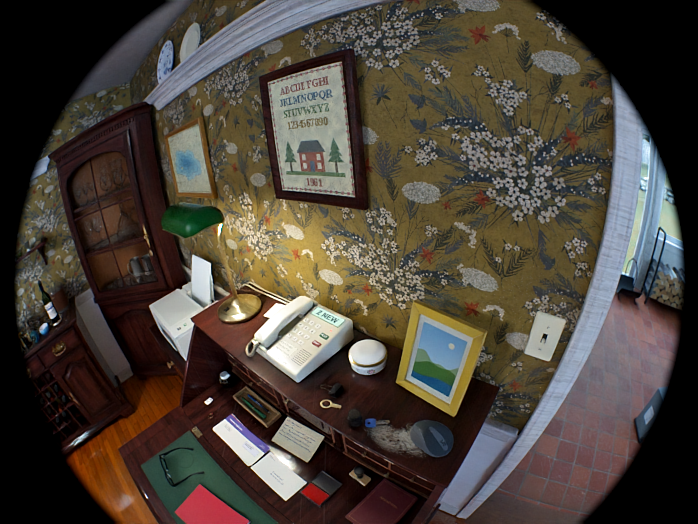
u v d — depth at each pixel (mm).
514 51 327
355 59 515
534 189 436
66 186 1179
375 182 645
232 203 1056
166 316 1259
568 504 936
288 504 670
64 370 1212
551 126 361
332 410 632
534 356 565
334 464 791
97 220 1575
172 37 853
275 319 804
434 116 490
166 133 1219
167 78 865
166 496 632
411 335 626
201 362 1023
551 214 434
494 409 707
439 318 568
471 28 346
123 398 1660
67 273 1468
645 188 7681
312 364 723
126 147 1189
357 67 524
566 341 503
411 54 444
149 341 1836
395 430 572
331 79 553
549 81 319
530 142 401
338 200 706
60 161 1093
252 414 956
